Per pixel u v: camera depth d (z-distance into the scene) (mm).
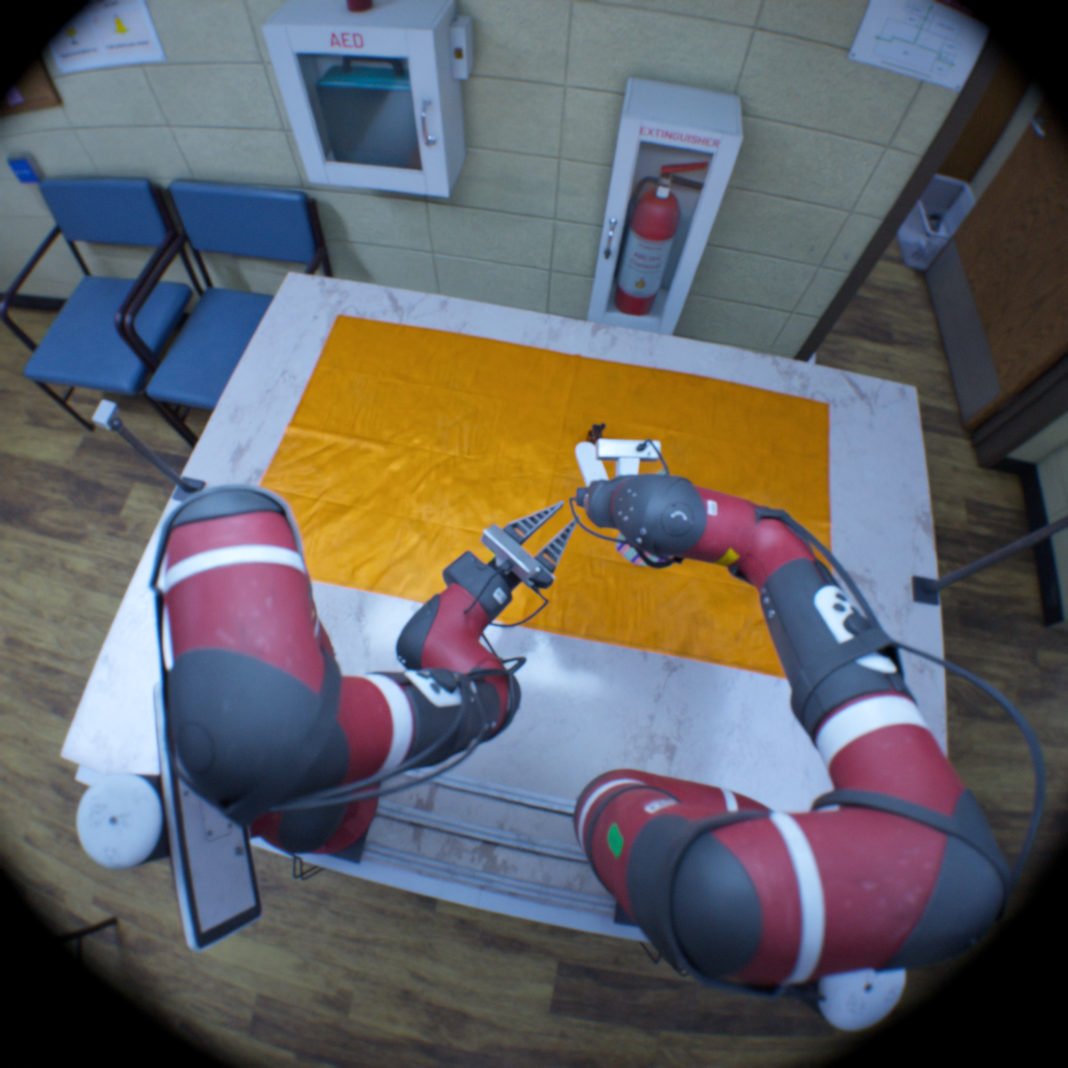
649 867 359
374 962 1523
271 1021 1426
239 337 1924
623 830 437
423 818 975
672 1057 1415
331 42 1129
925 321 2659
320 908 1582
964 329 2429
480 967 1528
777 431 1361
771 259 1649
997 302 2211
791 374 1439
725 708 1084
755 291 1771
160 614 411
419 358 1430
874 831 323
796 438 1354
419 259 1926
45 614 1933
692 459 1322
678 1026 1457
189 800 515
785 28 1090
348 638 1127
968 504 2222
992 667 1930
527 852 970
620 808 483
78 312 1975
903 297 2723
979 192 2773
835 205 1443
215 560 383
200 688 343
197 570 380
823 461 1328
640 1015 1473
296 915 1569
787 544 611
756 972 290
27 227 2053
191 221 1800
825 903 290
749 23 1100
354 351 1436
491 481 1285
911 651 442
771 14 1072
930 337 2614
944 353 2573
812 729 452
